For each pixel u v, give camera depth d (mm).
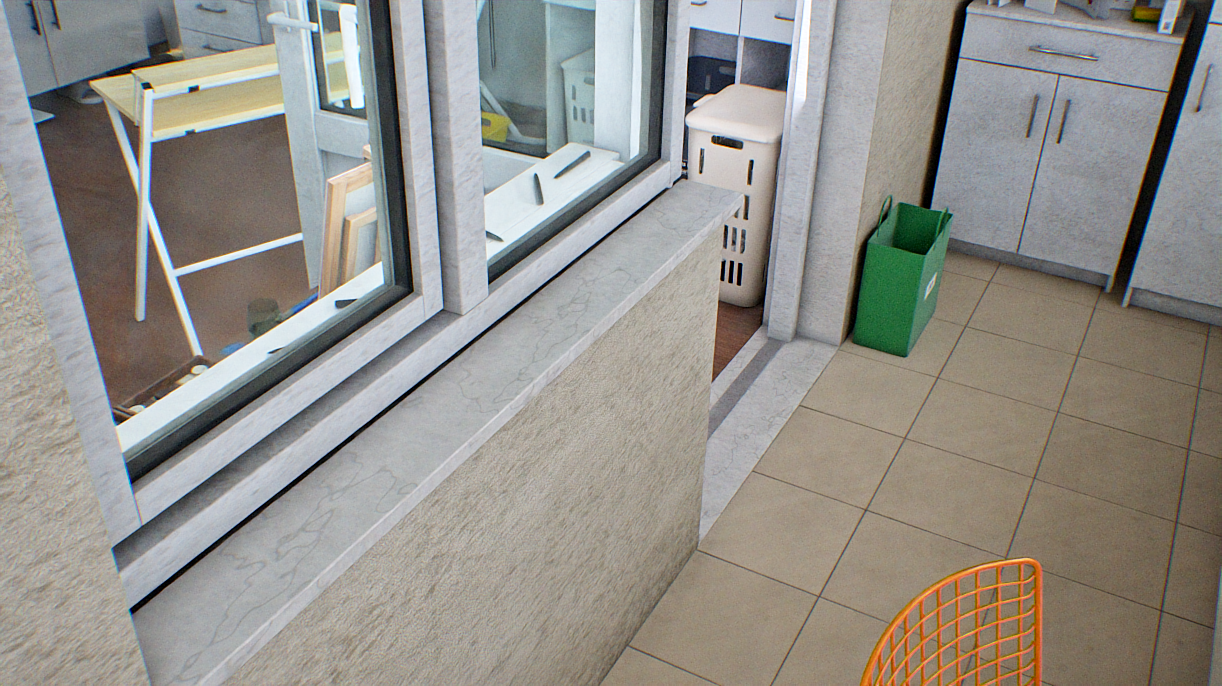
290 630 1229
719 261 2153
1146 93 3284
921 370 3209
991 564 1397
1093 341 3370
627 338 1851
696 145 3292
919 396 3095
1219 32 3055
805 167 3024
